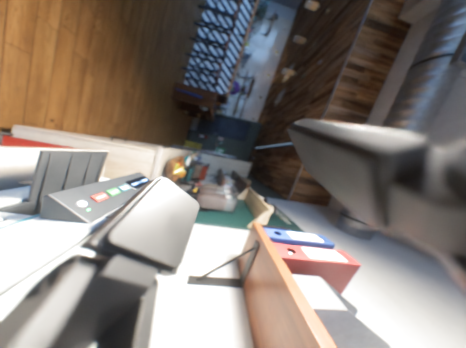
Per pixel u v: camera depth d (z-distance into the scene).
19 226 0.214
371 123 2.084
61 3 0.899
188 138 5.244
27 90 0.875
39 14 0.824
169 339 0.389
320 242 0.622
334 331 0.350
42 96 0.951
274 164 3.172
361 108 2.112
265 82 6.028
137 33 1.553
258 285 0.478
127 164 0.890
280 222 1.296
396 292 0.728
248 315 0.479
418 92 1.188
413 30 1.928
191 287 0.546
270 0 5.506
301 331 0.284
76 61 1.078
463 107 1.305
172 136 3.711
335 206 2.221
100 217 0.274
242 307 0.509
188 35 2.764
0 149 0.291
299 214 1.681
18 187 0.339
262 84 6.029
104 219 0.273
